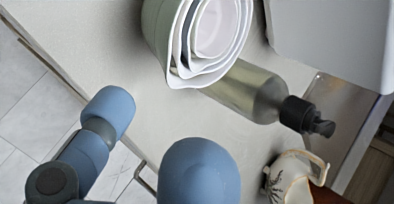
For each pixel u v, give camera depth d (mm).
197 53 260
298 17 376
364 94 954
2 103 1245
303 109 283
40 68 1308
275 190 535
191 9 251
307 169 535
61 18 256
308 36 381
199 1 250
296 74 552
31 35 244
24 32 242
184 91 375
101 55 289
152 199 1985
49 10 248
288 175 530
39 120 1364
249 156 519
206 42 293
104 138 163
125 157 1744
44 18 248
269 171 558
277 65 501
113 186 1742
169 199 97
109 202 131
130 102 184
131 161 1782
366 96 948
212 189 92
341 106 959
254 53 450
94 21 276
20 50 1238
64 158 148
